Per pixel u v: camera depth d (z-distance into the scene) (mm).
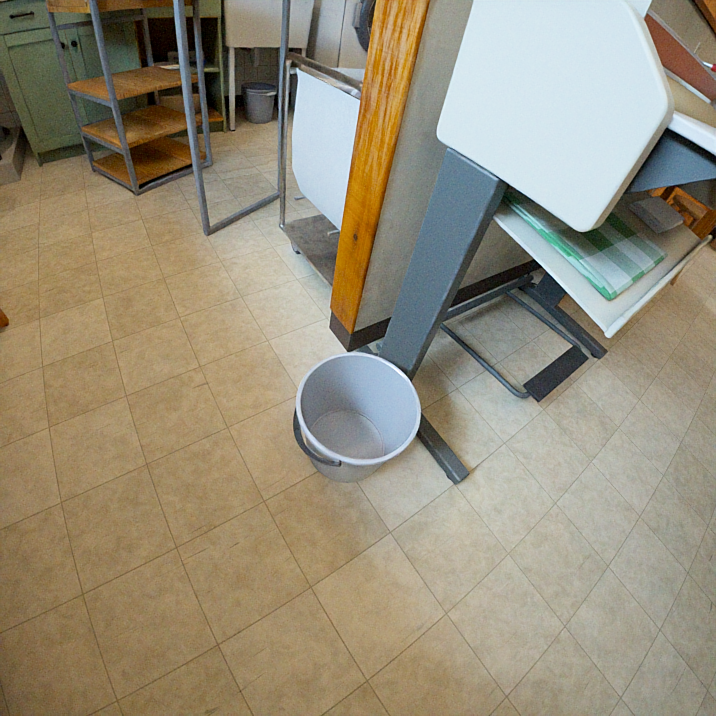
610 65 313
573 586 777
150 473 805
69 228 1337
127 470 797
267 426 944
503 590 758
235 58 2272
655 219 751
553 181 428
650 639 698
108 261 1244
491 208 546
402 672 627
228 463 860
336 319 1132
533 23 356
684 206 1658
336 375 880
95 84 1306
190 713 521
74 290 1126
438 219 630
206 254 1351
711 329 1688
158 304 1150
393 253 899
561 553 830
